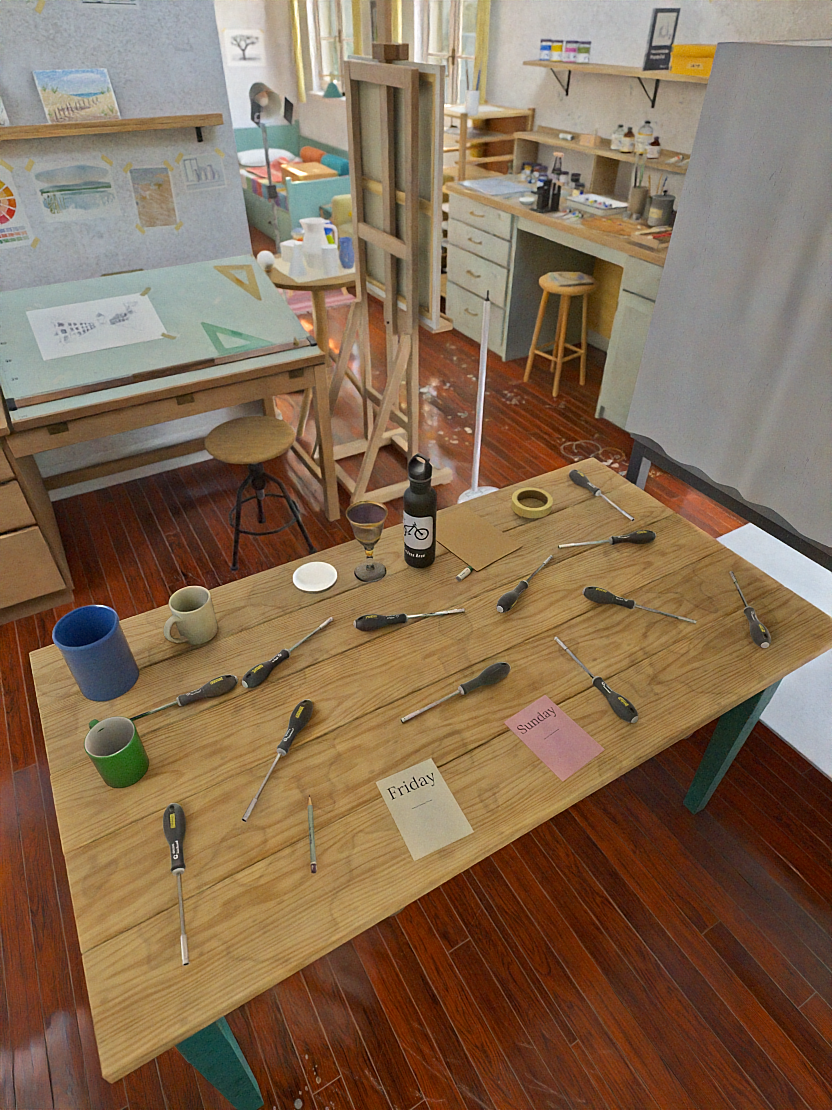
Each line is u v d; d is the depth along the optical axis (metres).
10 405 2.056
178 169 2.567
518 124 4.344
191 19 2.334
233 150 2.625
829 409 1.317
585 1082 1.394
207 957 0.900
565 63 3.682
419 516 1.418
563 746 1.155
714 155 1.352
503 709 1.217
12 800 1.888
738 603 1.433
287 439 2.413
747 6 2.944
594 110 3.829
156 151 2.499
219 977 0.881
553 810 1.071
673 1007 1.498
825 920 1.641
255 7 6.474
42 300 2.410
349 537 2.822
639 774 1.952
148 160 2.502
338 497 3.051
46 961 1.570
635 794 1.903
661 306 1.573
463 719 1.200
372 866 0.995
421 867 0.994
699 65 3.002
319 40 6.403
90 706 1.222
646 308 3.079
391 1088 1.386
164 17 2.294
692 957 1.577
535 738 1.168
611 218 3.401
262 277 2.683
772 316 1.347
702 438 1.605
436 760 1.135
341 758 1.138
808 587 2.236
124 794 1.086
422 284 2.528
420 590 1.465
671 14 3.162
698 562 1.539
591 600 1.427
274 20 6.609
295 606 1.426
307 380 2.467
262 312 2.541
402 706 1.222
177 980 0.879
